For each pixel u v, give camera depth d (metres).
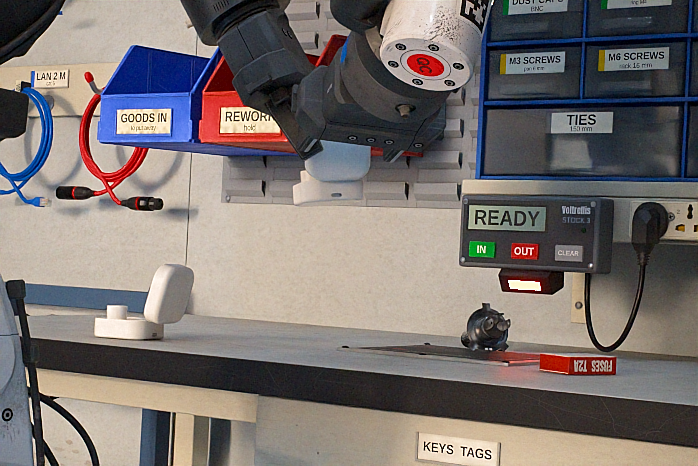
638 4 1.522
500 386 1.134
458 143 1.840
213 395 1.348
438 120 1.235
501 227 1.554
